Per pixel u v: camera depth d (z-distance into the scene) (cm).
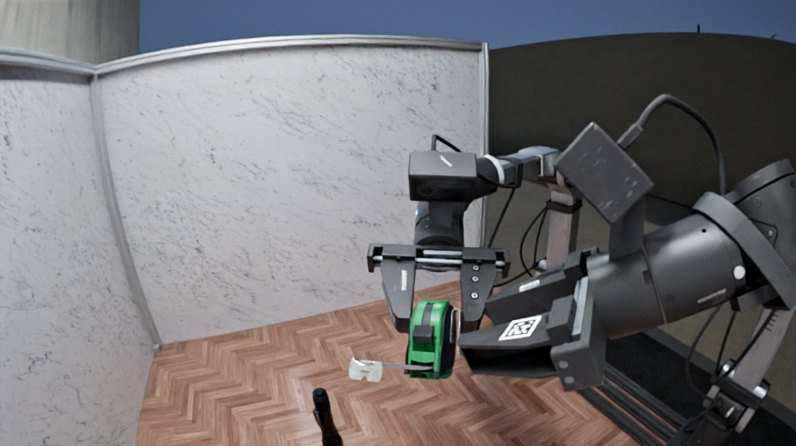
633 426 49.6
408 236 97.9
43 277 33.7
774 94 263.7
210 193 73.3
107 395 44.2
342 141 82.5
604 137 15.7
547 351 20.1
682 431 44.3
